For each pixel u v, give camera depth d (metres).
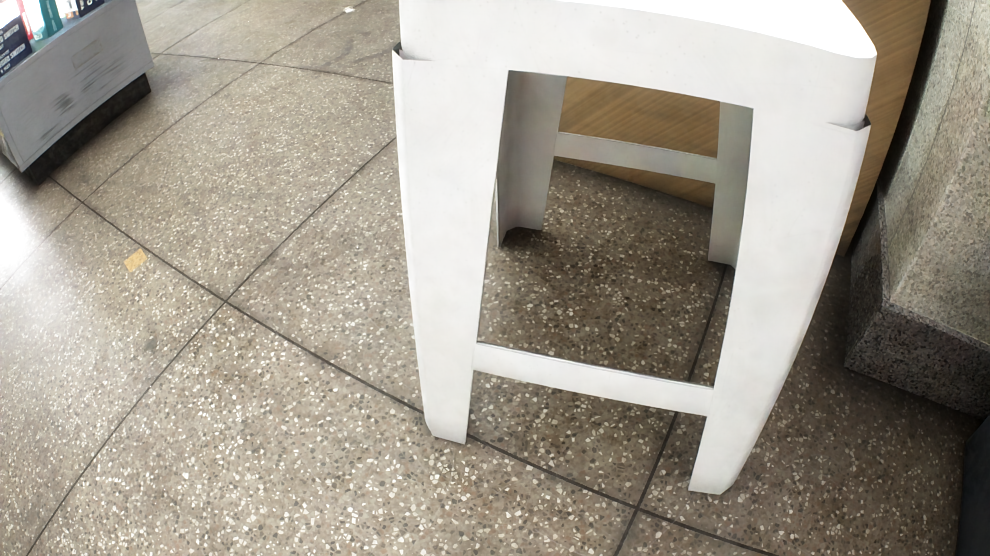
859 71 0.228
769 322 0.349
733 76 0.253
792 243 0.304
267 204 0.869
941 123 0.438
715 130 0.724
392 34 1.332
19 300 0.741
